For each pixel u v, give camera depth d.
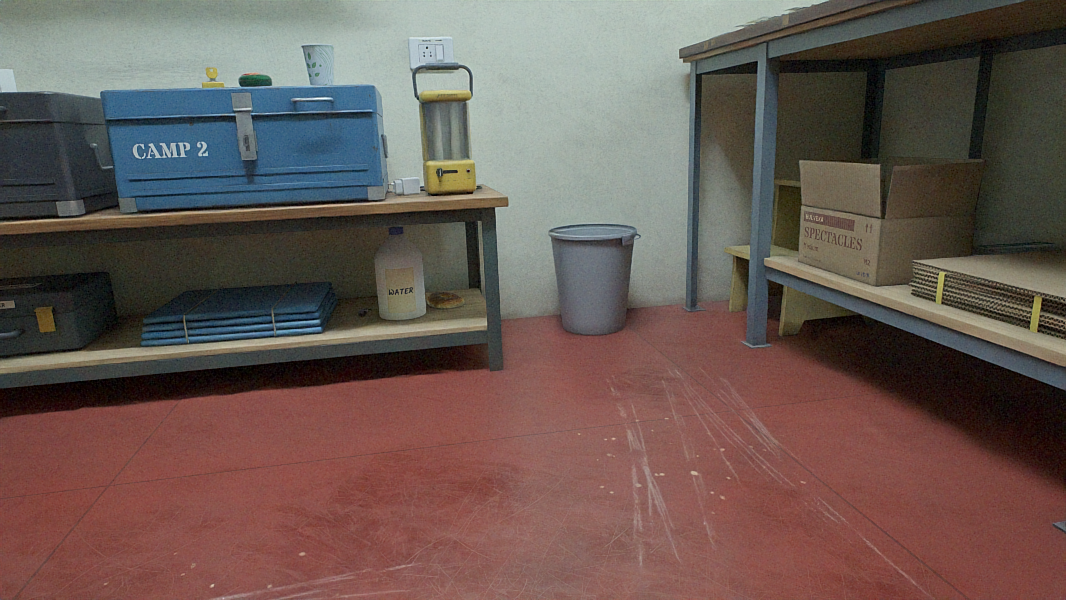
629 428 1.335
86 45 1.766
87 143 1.516
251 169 1.488
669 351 1.792
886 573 0.878
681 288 2.266
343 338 1.602
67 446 1.347
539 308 2.182
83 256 1.881
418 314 1.755
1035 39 1.619
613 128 2.095
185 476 1.206
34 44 1.743
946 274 1.221
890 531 0.968
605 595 0.856
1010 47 1.686
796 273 1.605
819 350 1.756
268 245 1.971
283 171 1.501
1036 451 1.184
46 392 1.656
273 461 1.251
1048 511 1.003
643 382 1.578
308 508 1.086
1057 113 1.627
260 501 1.112
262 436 1.360
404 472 1.192
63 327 1.550
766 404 1.427
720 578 0.880
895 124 2.157
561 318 2.152
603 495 1.092
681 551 0.940
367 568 0.927
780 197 2.098
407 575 0.909
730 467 1.167
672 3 2.042
